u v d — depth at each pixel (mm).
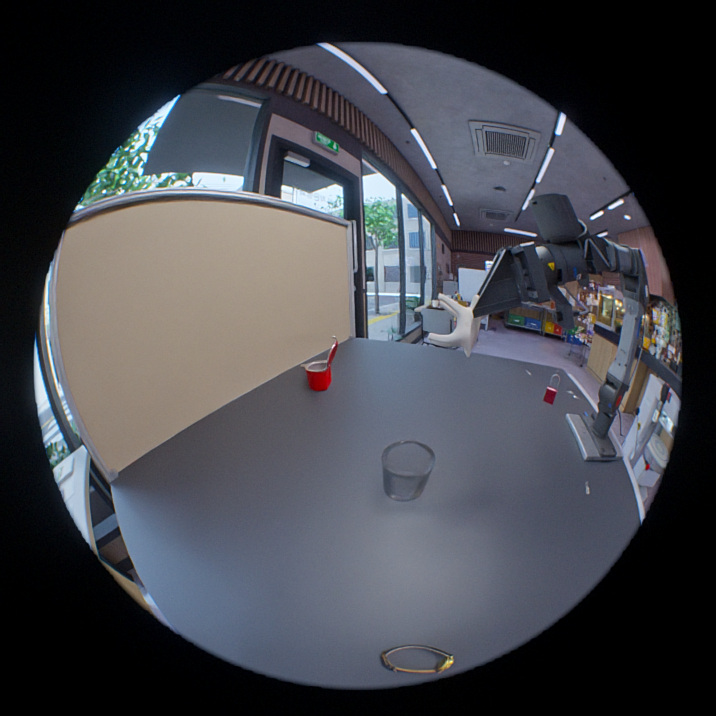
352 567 169
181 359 385
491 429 392
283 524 225
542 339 4141
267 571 149
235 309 510
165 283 306
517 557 126
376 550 192
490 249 5915
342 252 915
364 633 77
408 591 130
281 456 357
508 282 205
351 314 1065
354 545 201
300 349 789
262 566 154
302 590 132
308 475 318
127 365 248
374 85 512
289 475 315
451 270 7067
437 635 58
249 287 536
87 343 137
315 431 430
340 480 310
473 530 195
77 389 110
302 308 759
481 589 105
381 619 96
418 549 187
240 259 481
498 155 1316
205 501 230
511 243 5359
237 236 447
